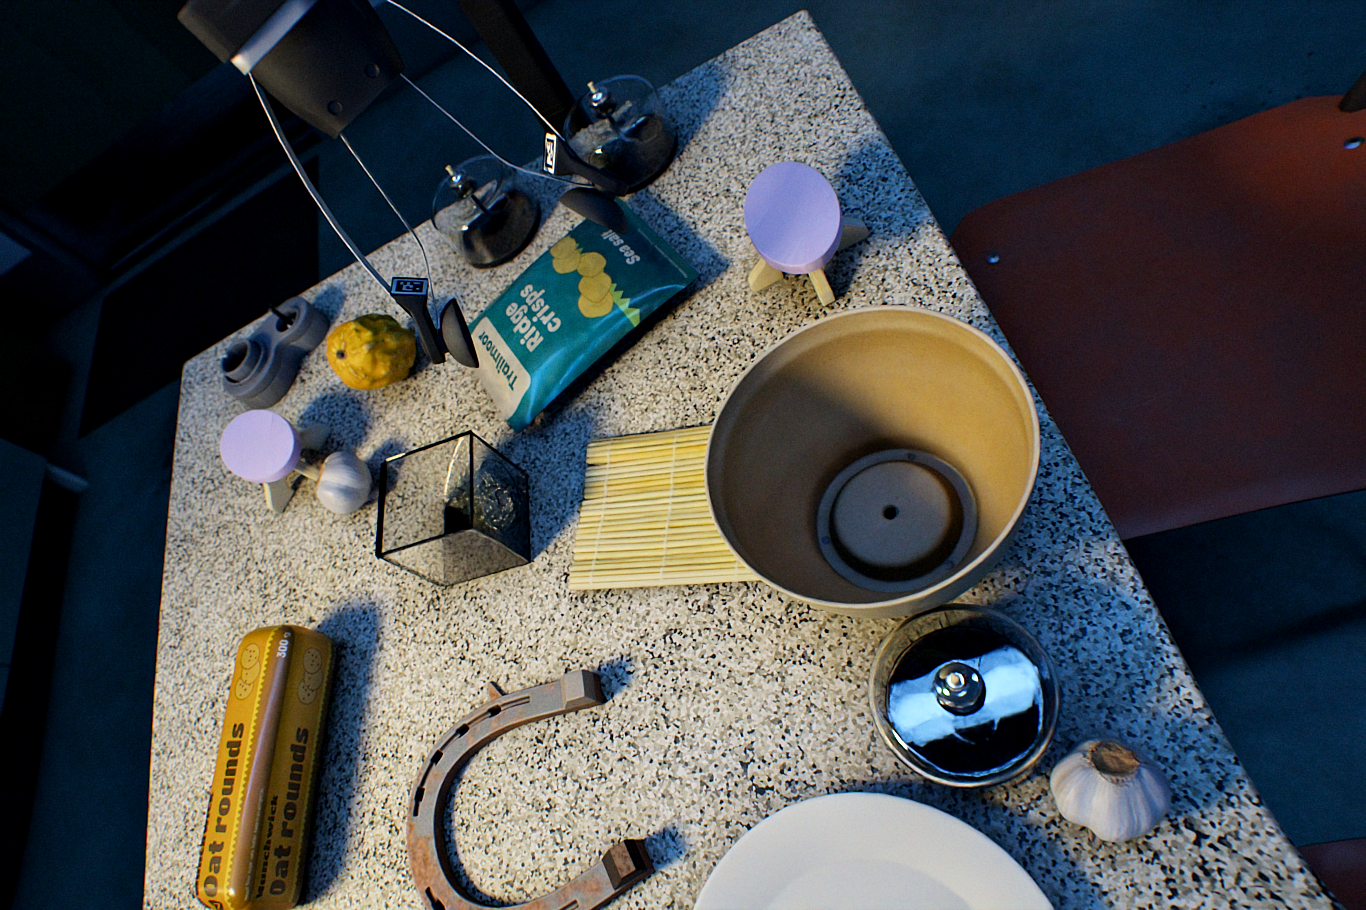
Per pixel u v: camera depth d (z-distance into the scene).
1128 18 1.435
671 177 0.697
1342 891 0.553
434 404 0.709
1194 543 1.065
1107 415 0.746
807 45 0.692
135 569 2.025
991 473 0.443
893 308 0.420
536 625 0.573
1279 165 0.766
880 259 0.574
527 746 0.539
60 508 2.221
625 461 0.588
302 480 0.743
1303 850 0.563
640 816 0.488
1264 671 0.974
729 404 0.447
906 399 0.472
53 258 2.603
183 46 2.208
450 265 0.777
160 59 2.223
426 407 0.712
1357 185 0.732
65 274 2.667
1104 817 0.356
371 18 0.375
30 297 2.709
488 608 0.597
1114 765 0.364
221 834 0.539
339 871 0.561
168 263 2.596
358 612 0.649
